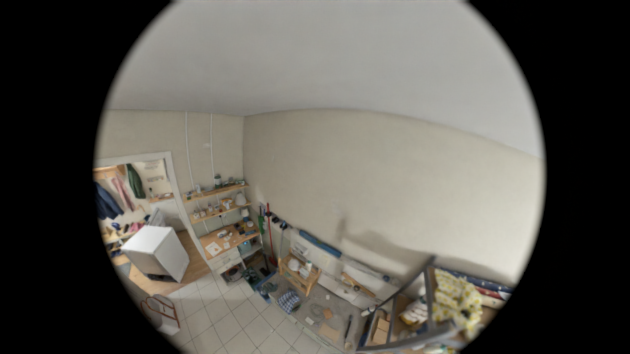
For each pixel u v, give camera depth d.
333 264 0.808
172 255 0.869
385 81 0.250
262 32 0.126
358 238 0.721
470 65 0.080
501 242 0.213
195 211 0.947
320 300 0.791
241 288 1.189
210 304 0.795
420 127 0.436
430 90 0.204
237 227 1.474
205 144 1.016
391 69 0.192
